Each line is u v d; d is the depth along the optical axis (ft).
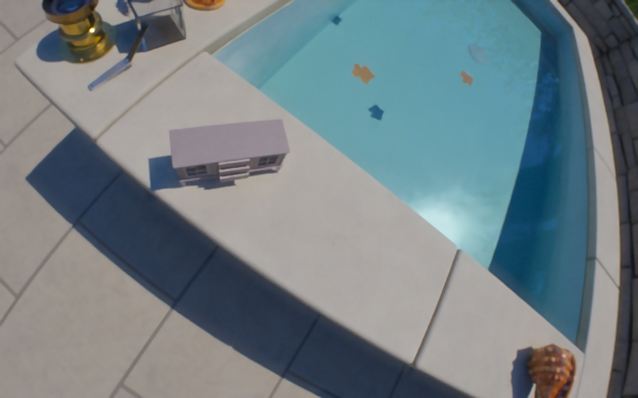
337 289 1.349
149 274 2.410
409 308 1.463
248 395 2.405
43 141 2.288
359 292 1.386
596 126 3.690
